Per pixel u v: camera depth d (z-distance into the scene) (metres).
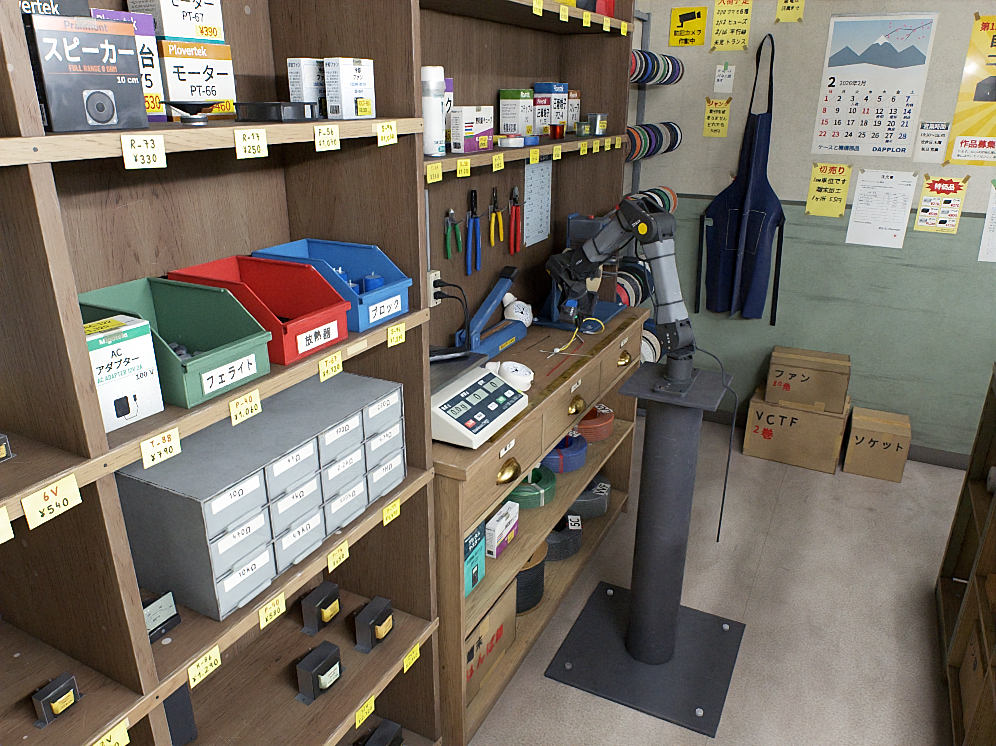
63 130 0.719
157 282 1.033
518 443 1.669
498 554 1.843
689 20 2.995
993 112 2.628
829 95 2.851
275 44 1.243
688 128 3.137
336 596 1.516
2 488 0.694
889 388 3.095
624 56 2.221
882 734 1.785
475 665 1.753
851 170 2.900
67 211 0.977
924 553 2.500
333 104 1.084
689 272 3.334
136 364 0.825
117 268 1.058
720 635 2.101
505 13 1.726
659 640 1.962
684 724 1.802
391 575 1.534
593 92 2.299
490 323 2.189
